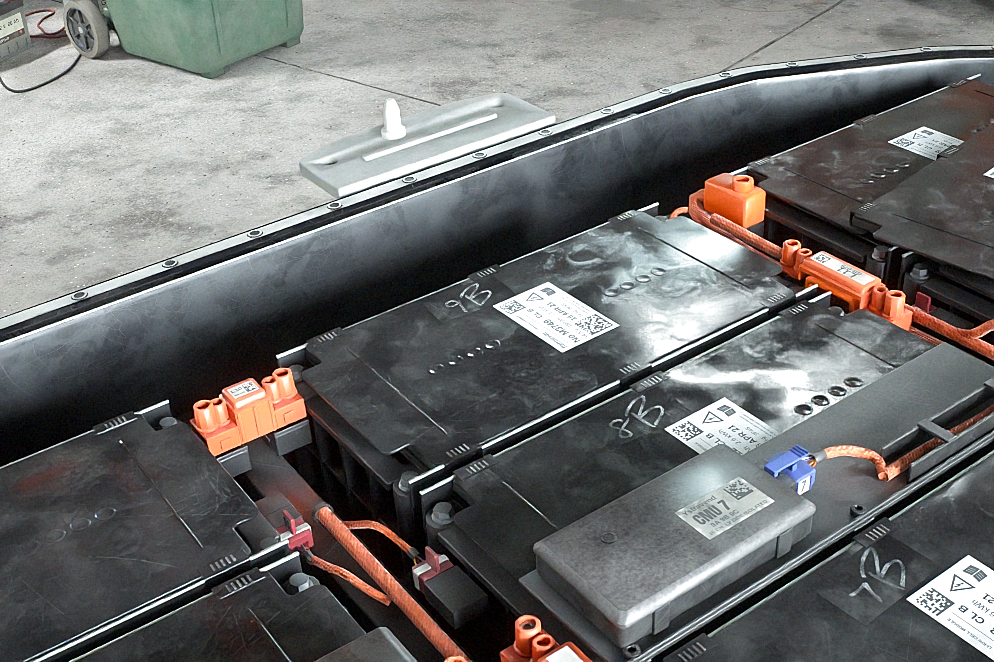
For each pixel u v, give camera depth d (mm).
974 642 579
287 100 3589
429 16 4164
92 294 899
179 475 722
